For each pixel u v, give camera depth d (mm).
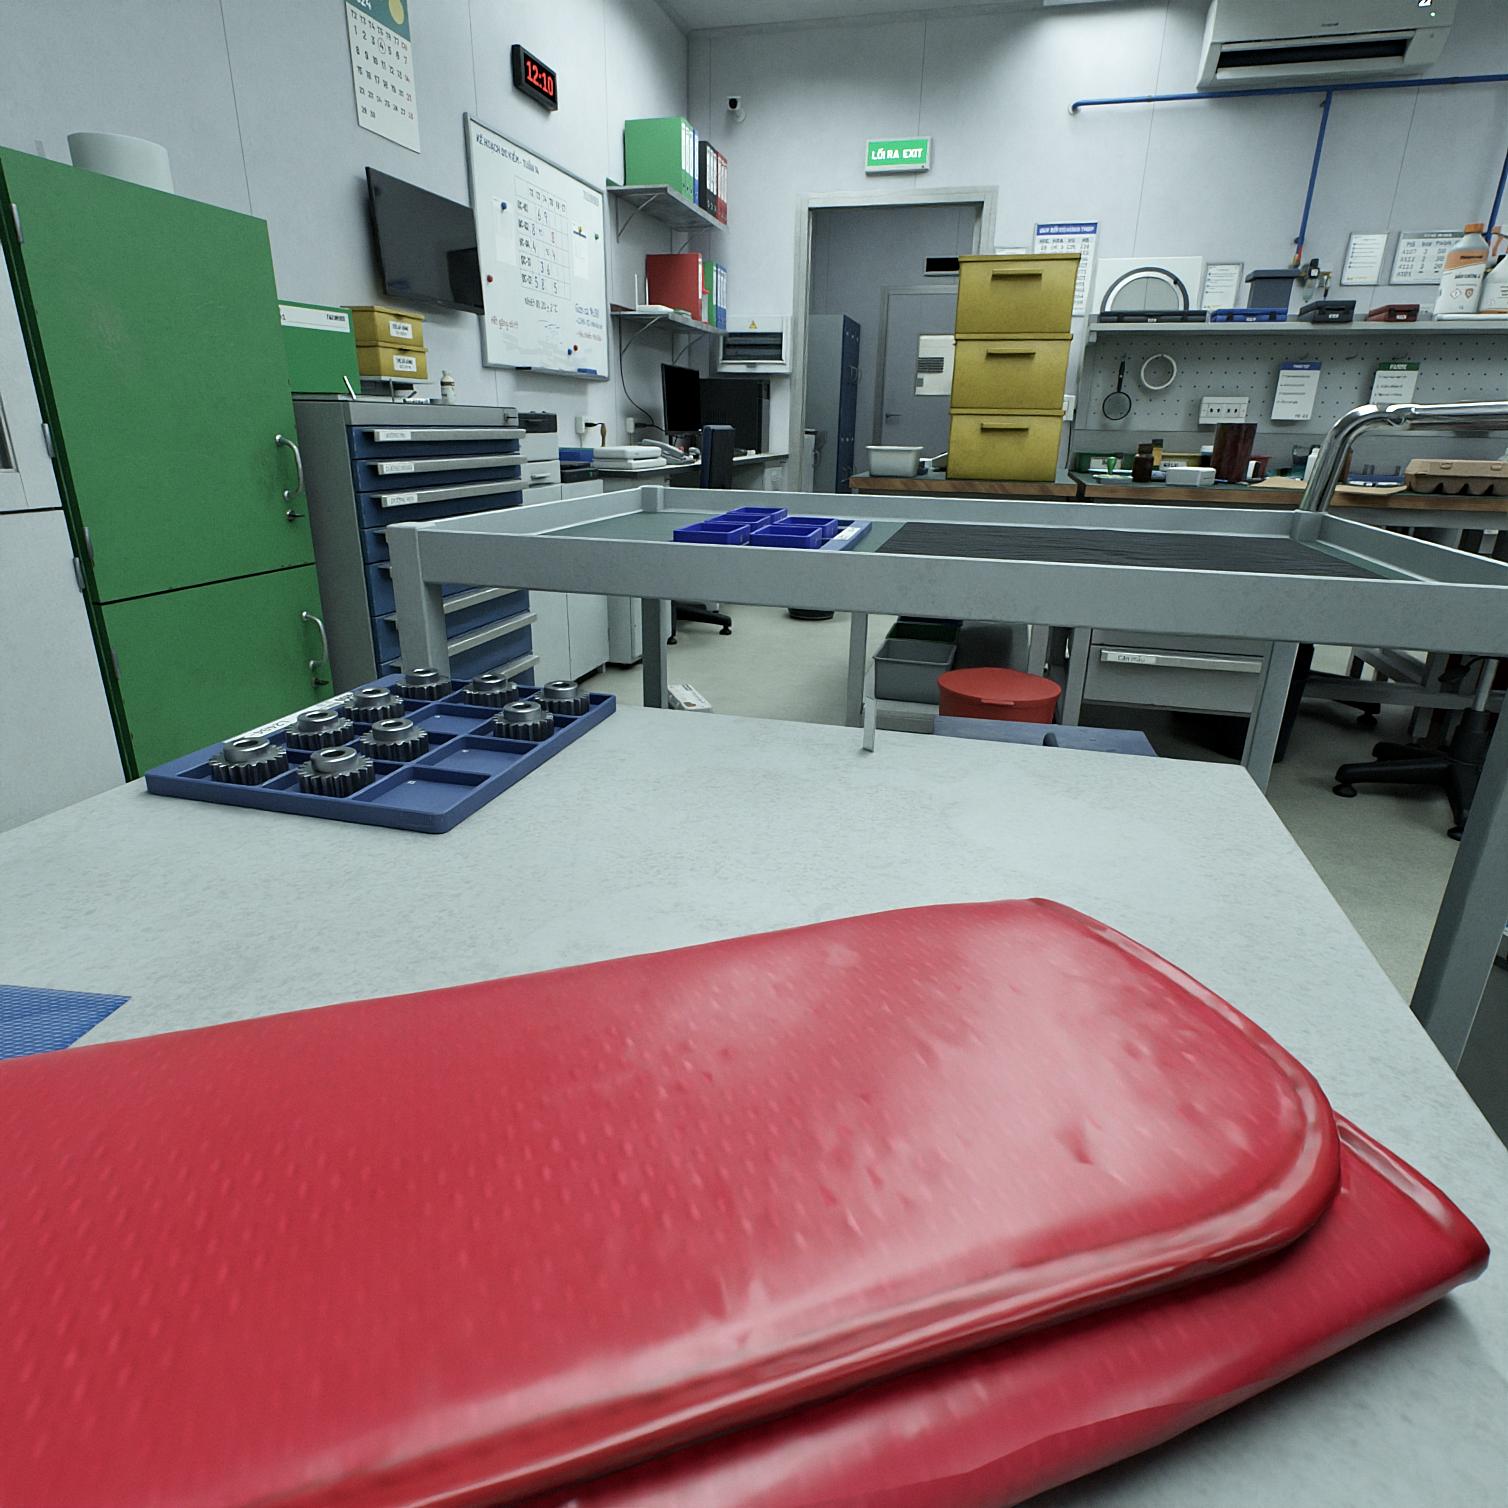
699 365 5475
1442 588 490
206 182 2178
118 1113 188
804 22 4764
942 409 8525
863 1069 208
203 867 362
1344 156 4389
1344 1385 173
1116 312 2531
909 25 4665
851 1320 150
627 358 4620
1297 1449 162
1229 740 2733
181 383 1649
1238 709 2232
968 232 8012
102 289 1490
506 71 3331
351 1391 135
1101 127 4597
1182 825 419
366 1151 179
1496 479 1983
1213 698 2239
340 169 2591
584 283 4063
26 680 1437
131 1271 152
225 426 1751
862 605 574
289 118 2397
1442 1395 172
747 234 5175
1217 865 381
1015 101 4654
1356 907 1890
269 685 1927
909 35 4679
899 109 4794
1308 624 512
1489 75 4118
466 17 3072
